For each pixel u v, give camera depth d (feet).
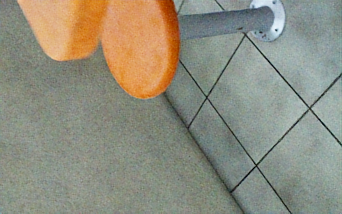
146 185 4.310
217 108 4.492
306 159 3.617
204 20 3.126
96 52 5.410
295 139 3.672
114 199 4.079
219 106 4.456
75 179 4.082
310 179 3.628
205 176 4.648
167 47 2.500
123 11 2.857
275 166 3.949
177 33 2.500
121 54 3.015
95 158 4.321
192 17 3.084
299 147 3.654
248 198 4.382
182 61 4.846
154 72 2.674
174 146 4.788
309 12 3.274
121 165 4.371
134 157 4.496
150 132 4.808
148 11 2.583
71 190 3.989
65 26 1.172
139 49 2.787
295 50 3.466
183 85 4.933
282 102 3.706
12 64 4.796
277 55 3.638
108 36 3.120
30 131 4.276
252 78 3.954
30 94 4.594
